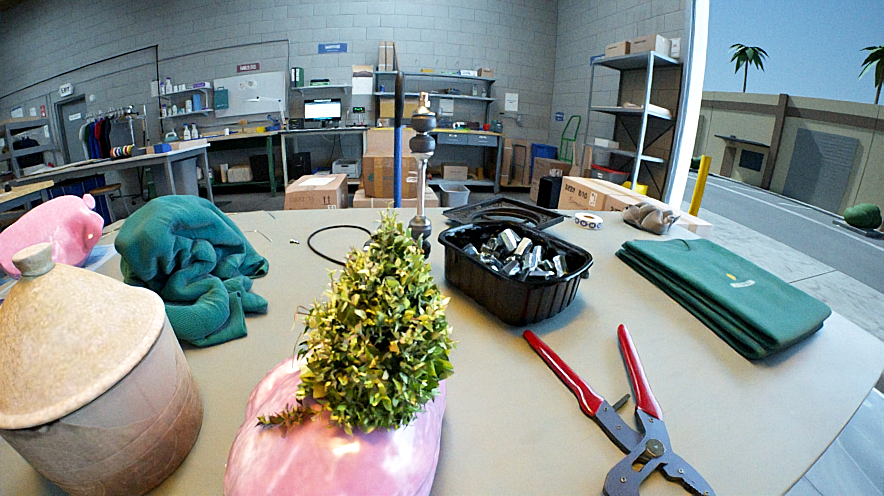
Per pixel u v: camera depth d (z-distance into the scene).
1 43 2.125
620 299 0.395
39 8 2.206
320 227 0.612
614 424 0.203
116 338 0.125
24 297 0.089
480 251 0.449
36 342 0.086
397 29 3.870
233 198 3.891
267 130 3.578
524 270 0.381
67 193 1.888
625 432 0.195
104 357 0.113
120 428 0.111
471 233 0.460
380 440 0.124
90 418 0.095
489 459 0.190
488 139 4.021
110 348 0.119
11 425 0.062
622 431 0.196
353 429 0.124
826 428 0.144
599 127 3.489
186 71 3.524
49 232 0.315
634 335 0.319
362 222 0.649
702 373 0.249
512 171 4.946
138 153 1.954
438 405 0.183
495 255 0.438
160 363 0.150
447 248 0.402
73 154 3.577
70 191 1.895
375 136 2.393
